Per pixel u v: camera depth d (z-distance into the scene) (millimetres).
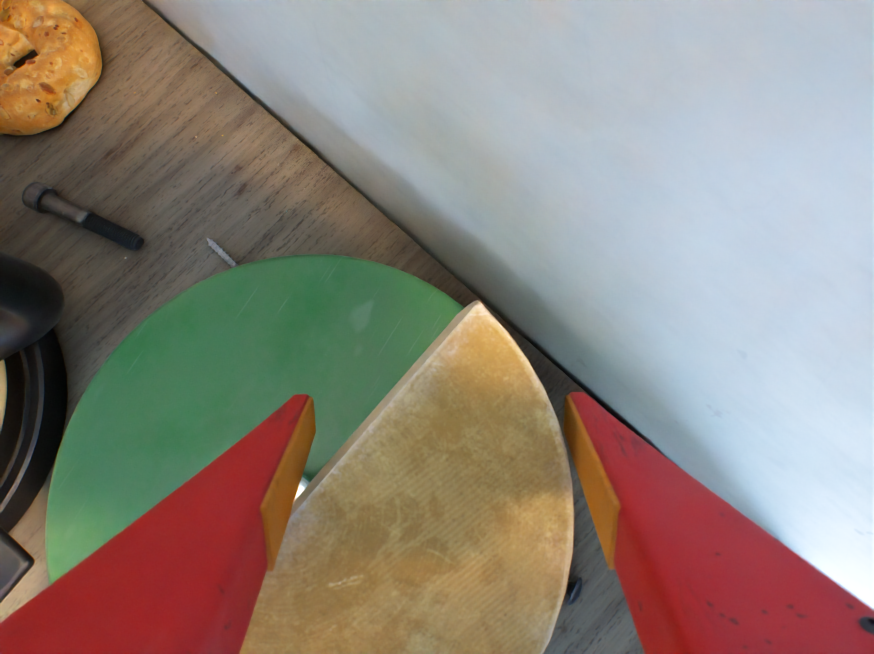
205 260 370
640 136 136
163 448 258
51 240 376
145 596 101
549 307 285
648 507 122
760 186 121
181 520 120
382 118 252
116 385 266
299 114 350
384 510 151
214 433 259
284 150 384
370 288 271
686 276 169
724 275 155
